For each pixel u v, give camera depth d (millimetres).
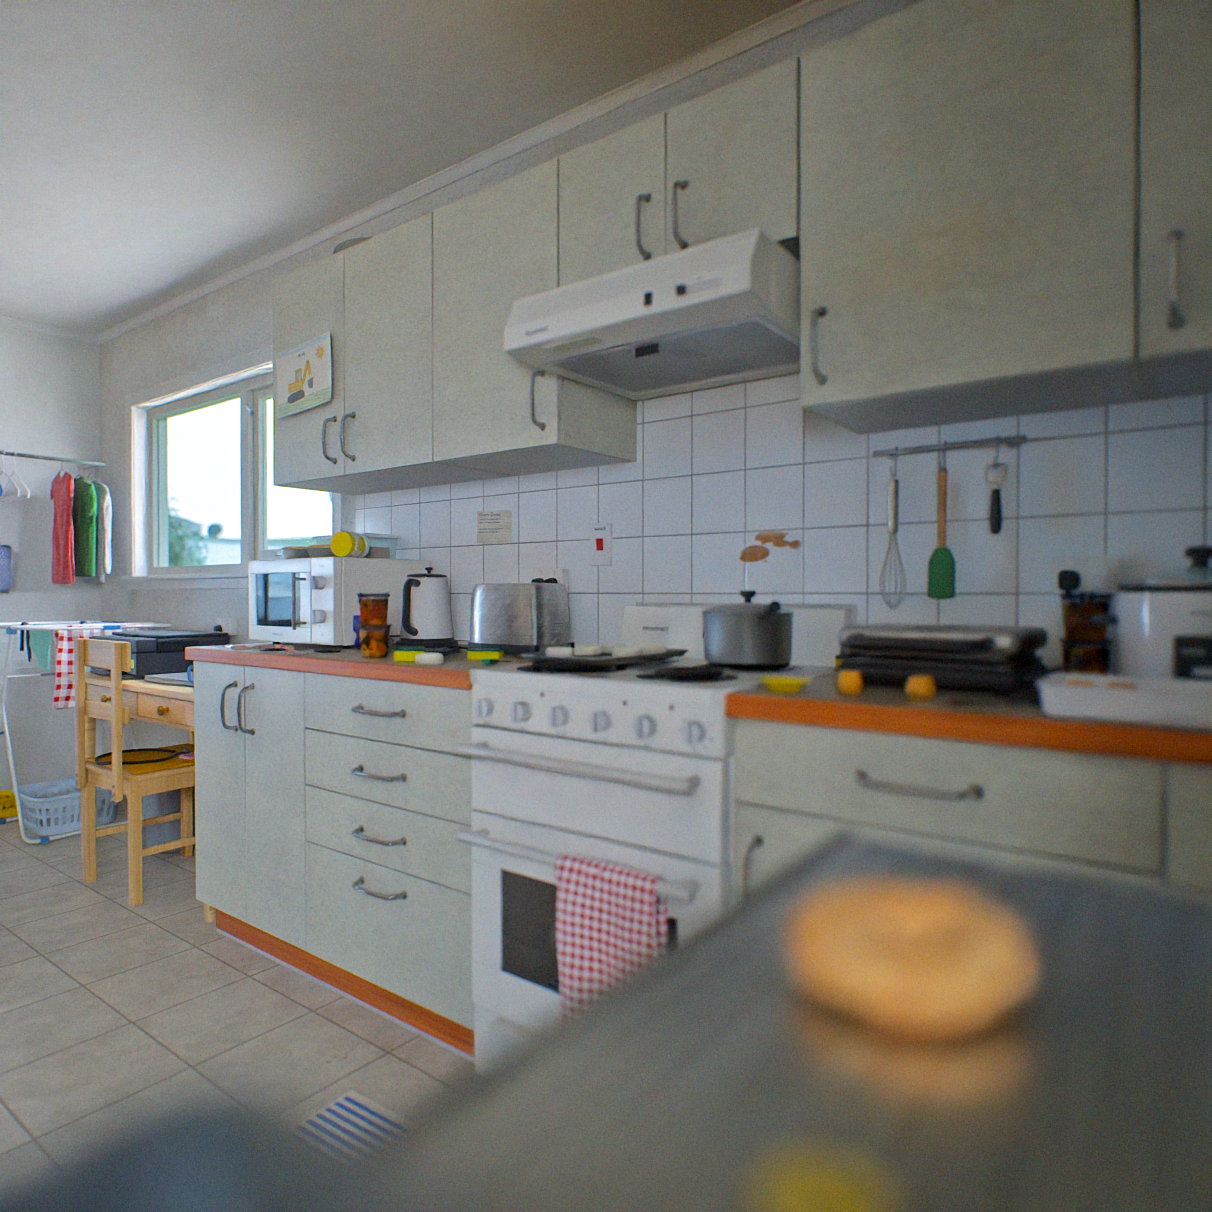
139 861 2721
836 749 1228
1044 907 417
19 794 3545
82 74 2090
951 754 1127
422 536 2693
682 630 1990
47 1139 1545
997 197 1322
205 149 2452
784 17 1875
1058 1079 268
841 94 1479
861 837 538
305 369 2492
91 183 2651
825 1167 226
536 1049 286
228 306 3455
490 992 1651
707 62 2015
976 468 1649
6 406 3942
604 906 1385
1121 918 402
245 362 3354
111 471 4192
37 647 3563
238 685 2291
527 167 2398
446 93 2180
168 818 3164
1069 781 1039
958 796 1086
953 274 1365
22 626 3344
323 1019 1994
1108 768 1013
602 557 2224
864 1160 230
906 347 1414
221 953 2358
